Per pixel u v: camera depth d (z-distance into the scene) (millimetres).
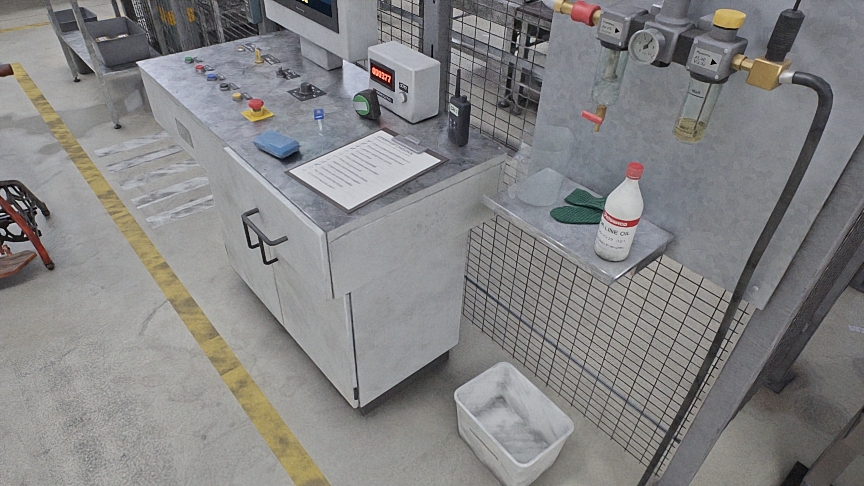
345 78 1721
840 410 1933
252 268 2026
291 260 1324
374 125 1490
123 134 3263
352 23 1537
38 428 1787
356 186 1254
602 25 1004
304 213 1192
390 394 1899
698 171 1093
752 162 1007
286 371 1989
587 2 1132
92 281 2312
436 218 1356
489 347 2103
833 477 1570
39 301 2215
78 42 3494
